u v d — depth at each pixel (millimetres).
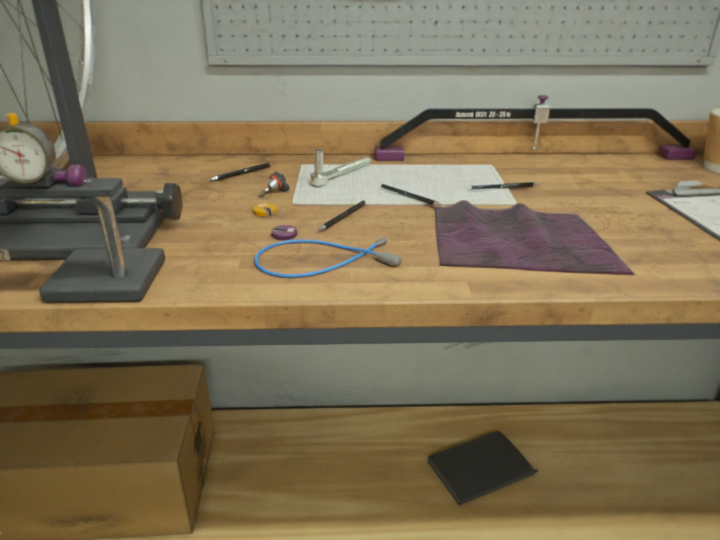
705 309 744
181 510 1186
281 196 1035
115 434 1178
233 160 1212
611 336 804
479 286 760
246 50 1162
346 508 1284
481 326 789
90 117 1216
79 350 1503
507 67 1193
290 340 790
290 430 1492
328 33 1136
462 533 1230
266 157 1230
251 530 1234
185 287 754
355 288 754
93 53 1024
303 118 1231
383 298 733
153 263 768
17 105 1200
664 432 1493
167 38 1146
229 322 731
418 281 771
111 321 725
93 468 1114
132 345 786
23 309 713
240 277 778
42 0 737
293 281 769
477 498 1309
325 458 1410
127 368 1364
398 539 1217
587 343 1543
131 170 1153
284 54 1153
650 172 1160
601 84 1216
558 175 1141
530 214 930
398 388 1598
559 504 1296
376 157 1207
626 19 1141
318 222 937
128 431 1185
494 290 752
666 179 1124
